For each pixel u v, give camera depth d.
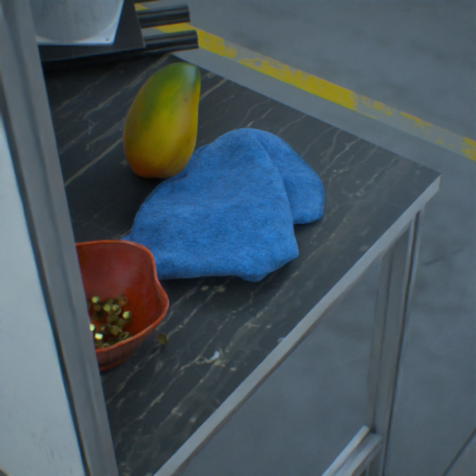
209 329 1.169
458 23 2.811
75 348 0.843
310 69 2.691
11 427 0.959
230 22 2.839
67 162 1.362
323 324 2.124
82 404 0.876
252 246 1.202
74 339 0.836
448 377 2.028
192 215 1.240
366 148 1.367
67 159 1.366
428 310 2.142
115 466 0.971
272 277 1.220
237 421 1.971
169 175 1.303
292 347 1.216
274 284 1.212
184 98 1.293
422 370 2.041
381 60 2.710
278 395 2.009
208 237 1.221
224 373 1.128
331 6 2.878
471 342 2.084
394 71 2.677
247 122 1.408
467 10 2.851
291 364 2.058
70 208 1.305
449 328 2.110
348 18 2.839
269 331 1.166
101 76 1.483
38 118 0.677
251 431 1.955
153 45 1.501
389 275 1.444
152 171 1.290
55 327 0.802
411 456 1.911
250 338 1.159
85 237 1.270
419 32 2.788
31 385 0.875
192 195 1.297
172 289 1.211
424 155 2.460
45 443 0.937
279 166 1.340
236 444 1.937
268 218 1.223
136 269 1.178
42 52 1.480
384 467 1.782
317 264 1.232
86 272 1.188
